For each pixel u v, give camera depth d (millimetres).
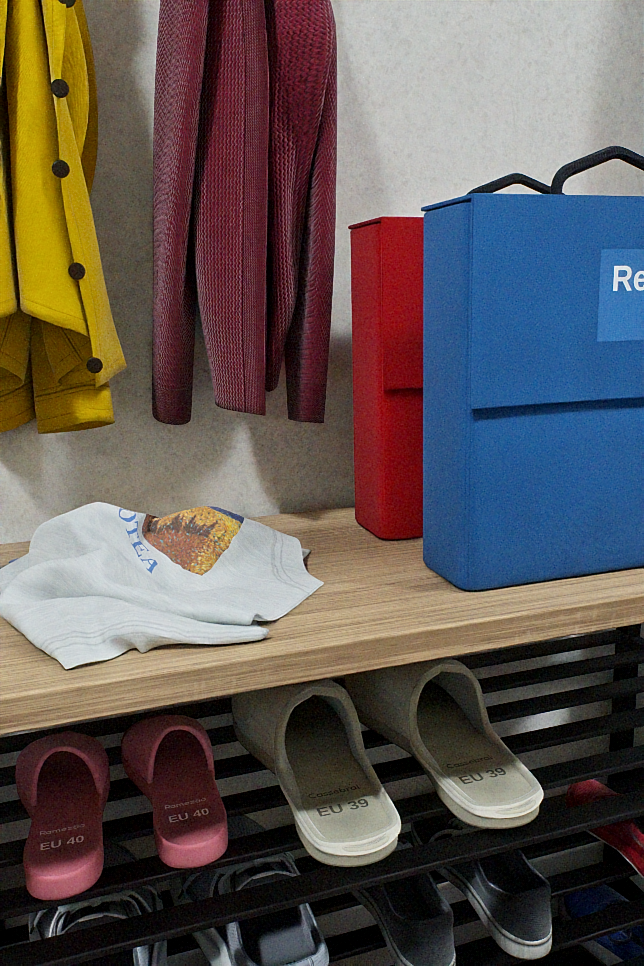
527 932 654
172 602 500
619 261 537
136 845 821
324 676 486
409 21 745
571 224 521
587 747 986
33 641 475
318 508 812
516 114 796
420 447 674
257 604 535
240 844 578
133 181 697
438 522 584
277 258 649
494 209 502
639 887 1042
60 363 635
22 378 635
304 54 604
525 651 882
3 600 518
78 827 572
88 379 648
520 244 512
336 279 771
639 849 758
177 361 673
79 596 513
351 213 763
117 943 491
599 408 561
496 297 514
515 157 805
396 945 656
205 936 675
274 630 506
